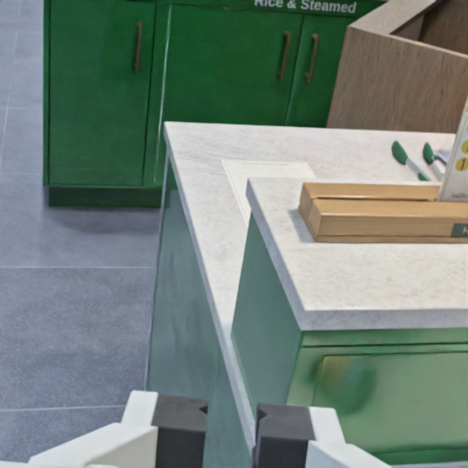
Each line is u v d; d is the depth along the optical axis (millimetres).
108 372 2001
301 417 139
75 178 2576
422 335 655
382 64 1742
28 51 3914
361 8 2439
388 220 690
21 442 1768
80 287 2294
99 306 2229
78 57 2359
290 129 1407
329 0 2406
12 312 2156
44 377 1956
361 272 658
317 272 649
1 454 1732
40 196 2712
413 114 1756
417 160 1362
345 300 620
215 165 1245
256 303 768
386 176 1291
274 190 764
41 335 2090
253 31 2415
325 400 677
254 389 773
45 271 2340
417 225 699
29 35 4120
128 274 2381
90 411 1877
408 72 1722
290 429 134
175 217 1285
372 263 672
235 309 855
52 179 2563
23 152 2977
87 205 2690
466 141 694
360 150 1368
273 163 1276
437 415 715
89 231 2560
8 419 1822
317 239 687
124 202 2711
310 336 633
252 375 781
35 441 1776
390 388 683
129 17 2322
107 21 2316
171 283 1321
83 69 2382
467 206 721
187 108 2514
